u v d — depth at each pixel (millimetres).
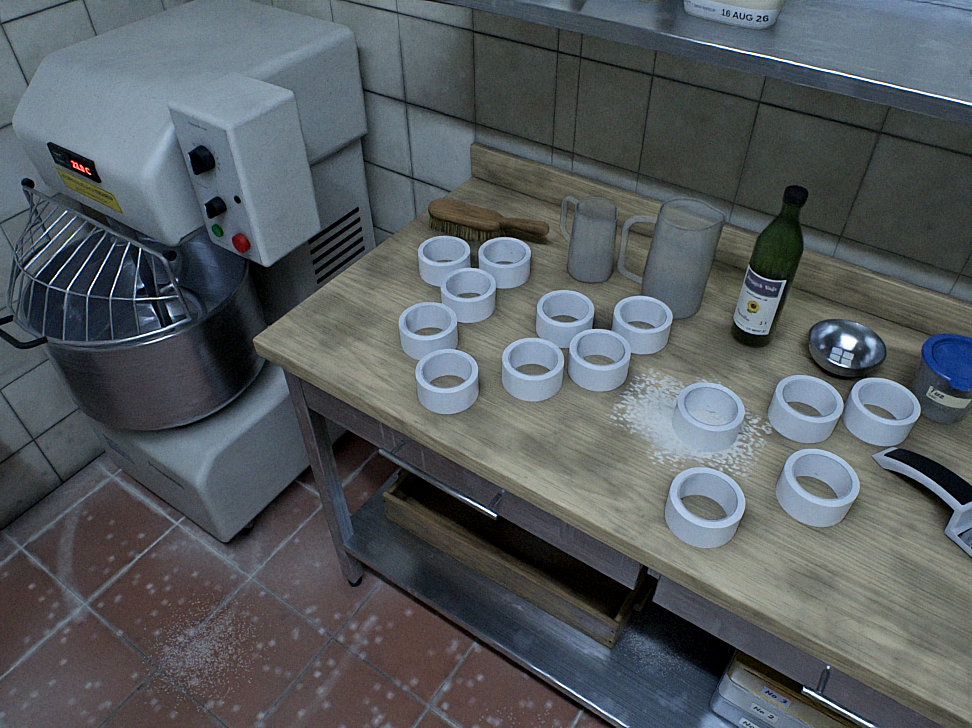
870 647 883
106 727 1658
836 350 1234
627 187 1495
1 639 1810
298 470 2017
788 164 1276
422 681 1733
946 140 1111
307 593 1899
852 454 1098
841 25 950
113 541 2013
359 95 1664
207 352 1576
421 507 1809
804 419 1083
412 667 1758
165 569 1951
